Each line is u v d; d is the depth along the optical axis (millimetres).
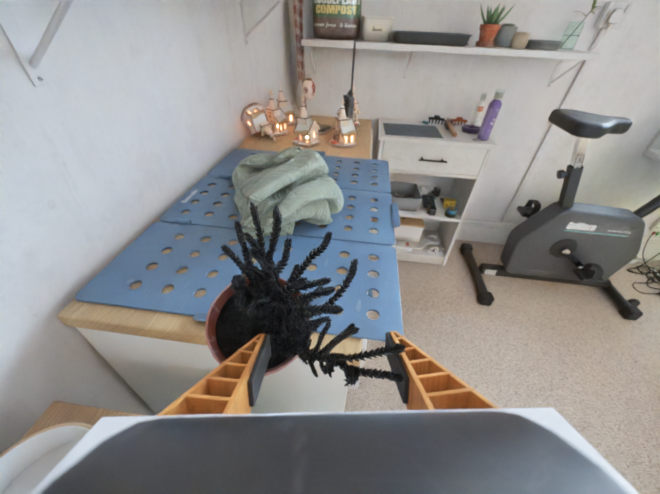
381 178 714
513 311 1490
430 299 1535
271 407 498
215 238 503
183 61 609
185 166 656
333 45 1190
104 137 443
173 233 510
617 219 1303
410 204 1544
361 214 580
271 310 139
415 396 93
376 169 756
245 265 125
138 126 507
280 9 1188
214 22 711
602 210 1327
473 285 1628
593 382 1206
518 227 1482
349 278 111
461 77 1384
